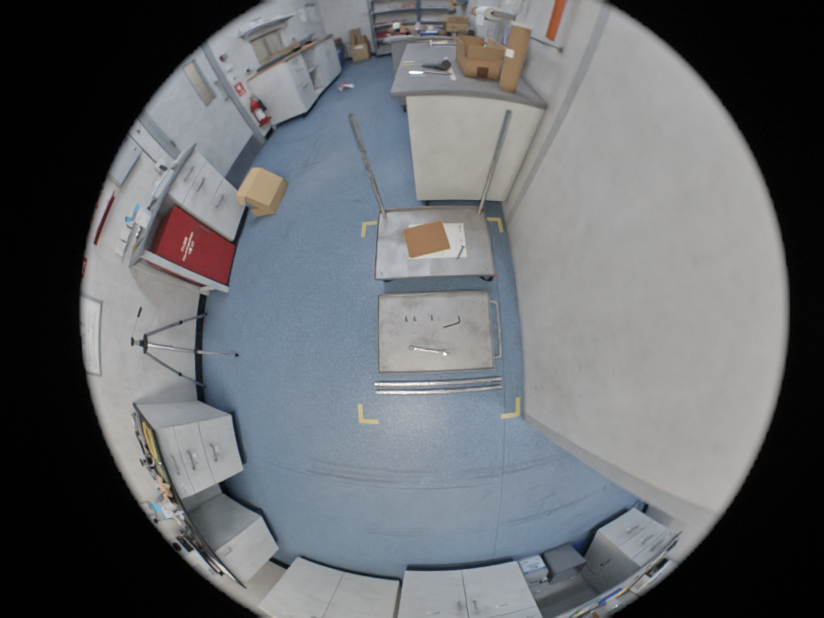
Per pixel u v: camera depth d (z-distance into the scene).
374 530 0.878
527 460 0.992
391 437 1.027
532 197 0.853
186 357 0.902
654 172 0.225
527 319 1.044
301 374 1.086
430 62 0.587
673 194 0.197
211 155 0.856
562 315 0.718
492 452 1.009
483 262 1.084
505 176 0.982
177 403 0.677
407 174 1.347
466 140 0.760
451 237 1.111
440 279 1.193
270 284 1.192
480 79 0.532
